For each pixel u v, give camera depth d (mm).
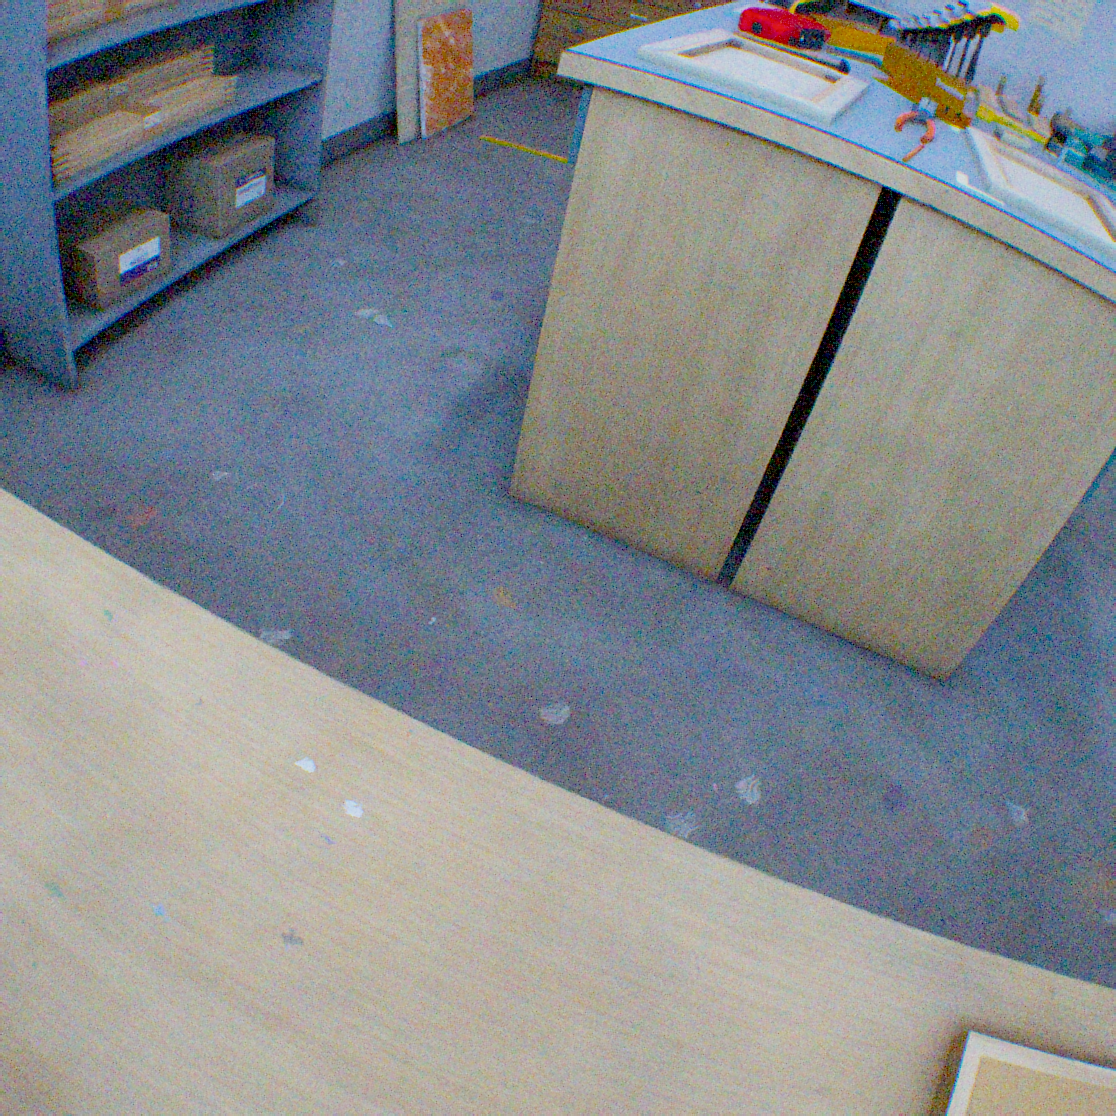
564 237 1330
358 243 2361
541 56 3774
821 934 294
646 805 1326
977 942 1223
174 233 2045
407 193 2648
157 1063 217
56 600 330
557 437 1603
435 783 313
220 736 307
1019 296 1088
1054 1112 231
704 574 1680
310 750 312
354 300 2144
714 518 1583
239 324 1996
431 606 1519
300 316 2058
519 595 1573
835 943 292
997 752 1512
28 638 314
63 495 1522
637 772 1365
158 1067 216
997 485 1299
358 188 2628
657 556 1698
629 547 1707
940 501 1365
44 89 1208
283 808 293
